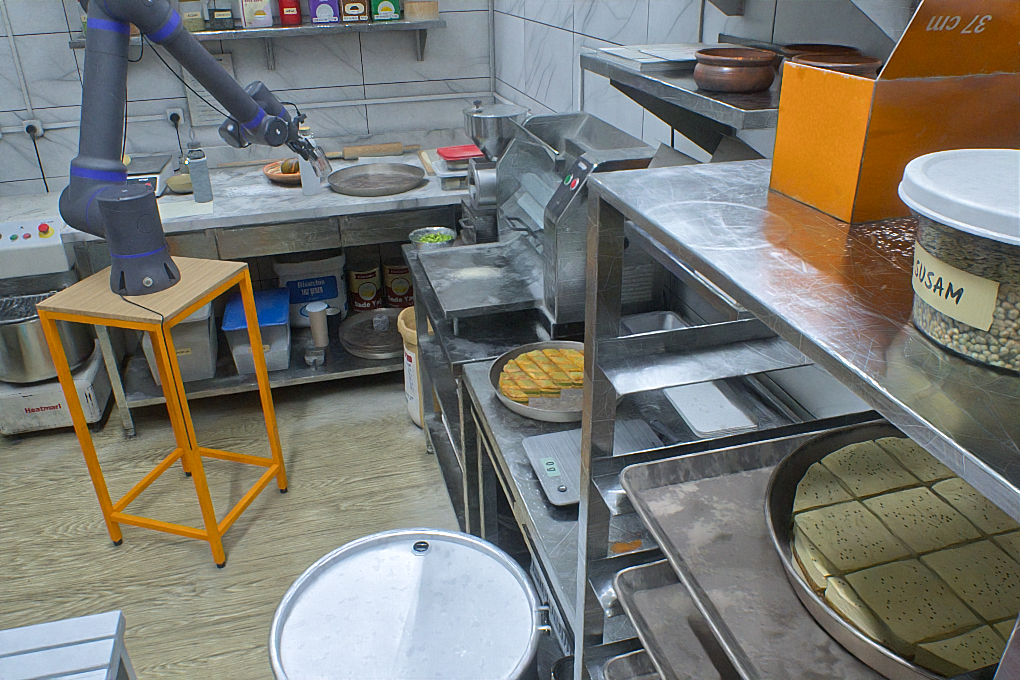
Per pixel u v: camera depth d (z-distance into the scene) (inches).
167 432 126.97
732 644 22.12
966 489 26.23
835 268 17.83
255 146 139.31
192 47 89.49
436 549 60.51
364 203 118.10
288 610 54.84
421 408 123.57
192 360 126.53
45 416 122.08
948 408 12.43
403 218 121.80
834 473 27.35
